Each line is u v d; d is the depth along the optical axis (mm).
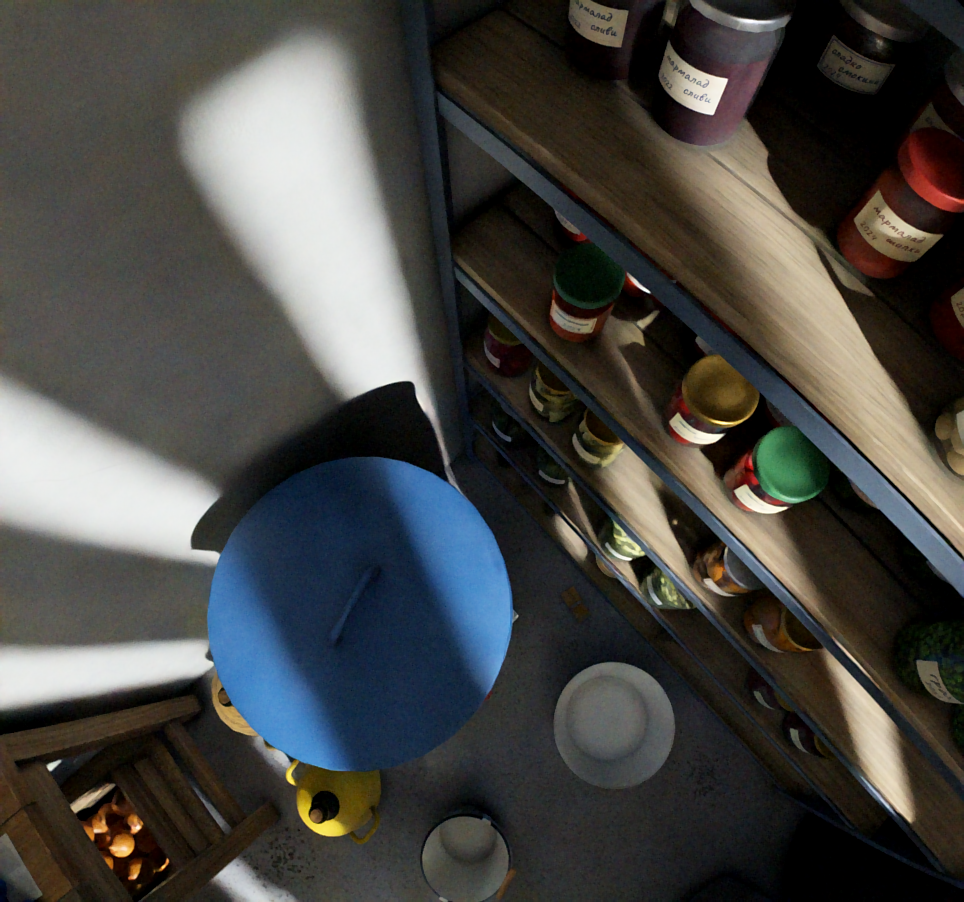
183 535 962
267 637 828
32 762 977
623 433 744
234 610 841
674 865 1508
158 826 1261
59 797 972
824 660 920
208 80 420
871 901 1064
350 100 534
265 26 417
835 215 451
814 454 590
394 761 774
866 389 407
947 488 383
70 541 739
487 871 1455
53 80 337
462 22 548
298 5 421
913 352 414
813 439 444
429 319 1003
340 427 1082
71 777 1429
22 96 329
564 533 1695
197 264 557
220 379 722
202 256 554
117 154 413
